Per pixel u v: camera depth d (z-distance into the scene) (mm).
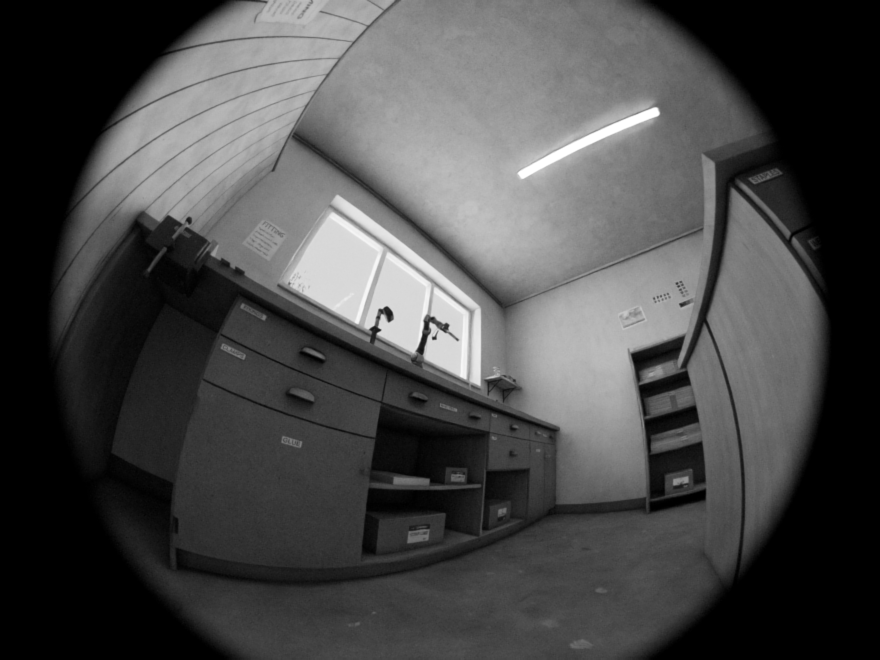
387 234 2095
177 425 608
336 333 770
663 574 311
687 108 728
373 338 1349
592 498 1601
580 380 2249
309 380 685
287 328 675
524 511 1391
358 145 1669
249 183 1050
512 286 3119
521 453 1517
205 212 735
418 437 1634
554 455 1990
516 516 1406
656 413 1462
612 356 2092
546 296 3012
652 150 1228
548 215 2135
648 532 727
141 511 244
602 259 2473
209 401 435
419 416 998
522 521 1328
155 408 543
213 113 335
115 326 318
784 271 96
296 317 678
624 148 1328
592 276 2614
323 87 1161
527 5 541
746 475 193
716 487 350
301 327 731
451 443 1439
